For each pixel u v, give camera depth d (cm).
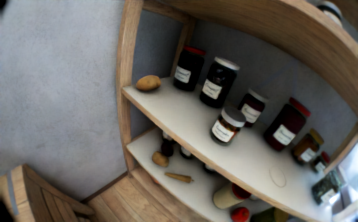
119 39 27.9
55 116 22.7
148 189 63.3
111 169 60.1
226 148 26.2
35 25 7.8
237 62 44.6
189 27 45.3
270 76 36.4
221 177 51.2
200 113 35.6
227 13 23.4
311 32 8.8
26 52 8.7
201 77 56.8
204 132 29.0
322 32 6.5
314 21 6.2
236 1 14.6
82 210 31.7
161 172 46.7
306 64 25.3
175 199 62.3
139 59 42.0
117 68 32.7
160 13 31.3
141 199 65.6
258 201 40.8
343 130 19.1
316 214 8.8
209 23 45.1
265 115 43.8
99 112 38.1
